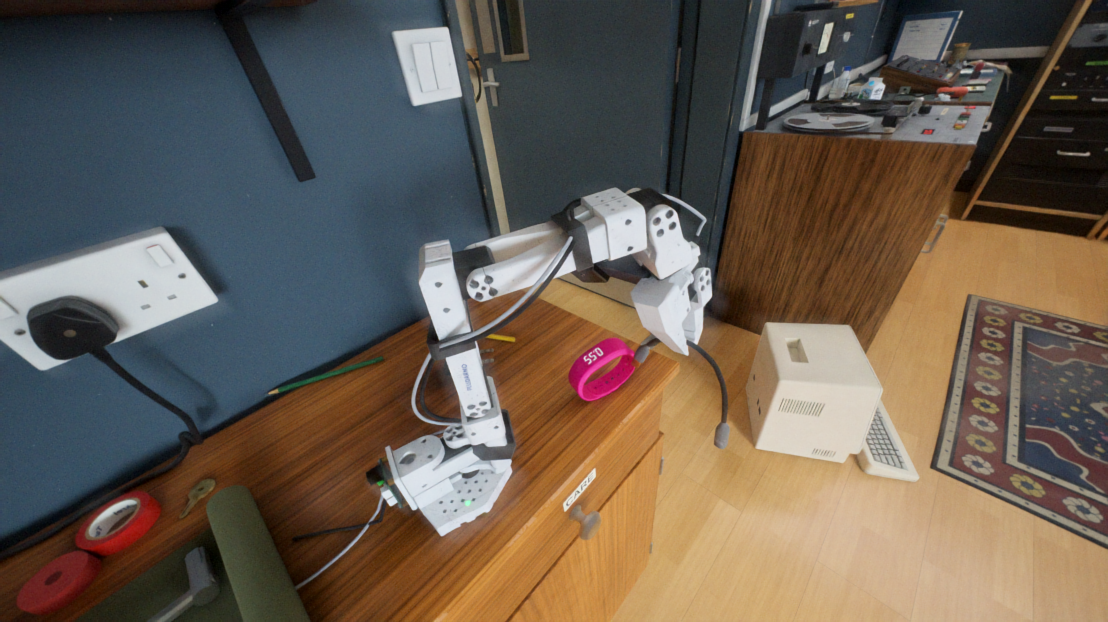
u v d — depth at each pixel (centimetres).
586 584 59.5
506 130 195.9
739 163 142.4
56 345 33.9
